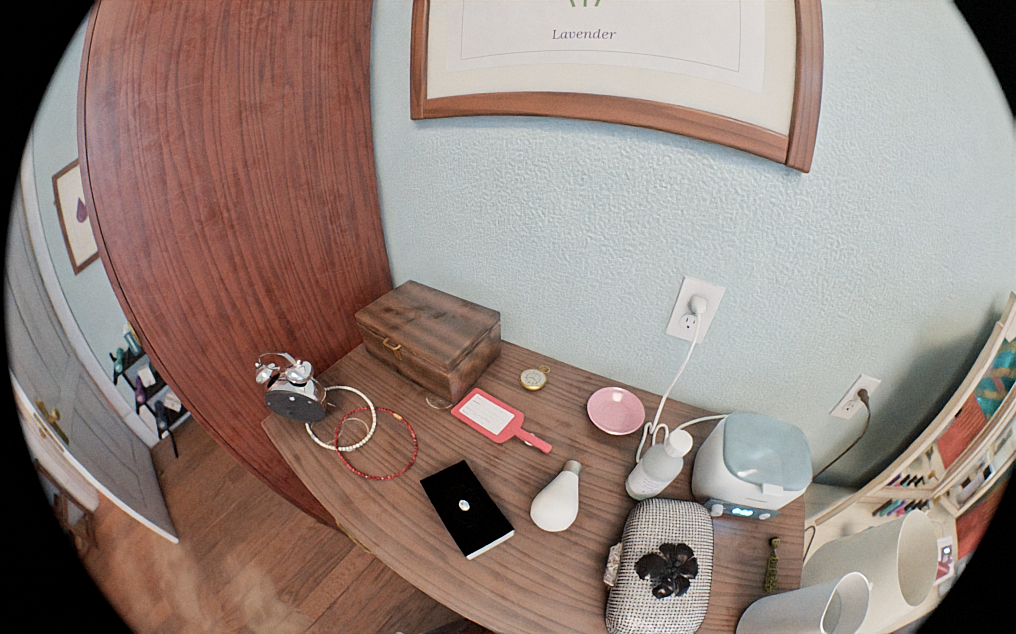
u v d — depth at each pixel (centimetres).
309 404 36.8
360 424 42.6
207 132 23.6
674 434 29.1
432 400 48.9
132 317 17.9
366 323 50.2
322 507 62.2
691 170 34.6
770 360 39.9
